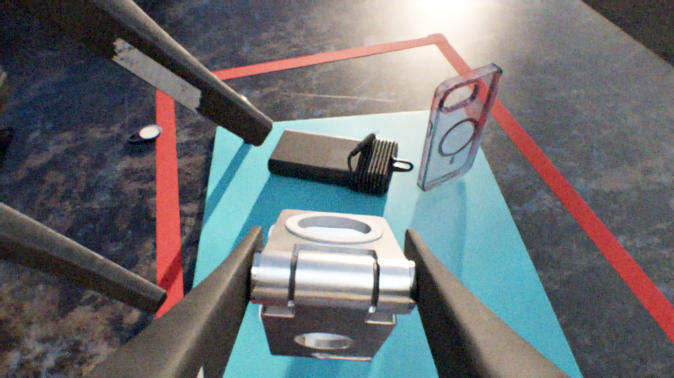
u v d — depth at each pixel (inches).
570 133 21.61
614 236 17.47
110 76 26.07
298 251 5.27
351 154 18.69
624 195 18.87
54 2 5.10
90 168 20.87
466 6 30.73
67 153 21.62
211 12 31.15
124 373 2.65
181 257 17.36
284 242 5.23
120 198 19.54
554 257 16.90
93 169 20.82
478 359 2.91
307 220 6.40
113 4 5.05
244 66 26.38
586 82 24.40
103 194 19.73
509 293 15.78
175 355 2.86
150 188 19.89
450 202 18.69
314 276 4.69
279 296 4.69
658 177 19.51
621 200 18.69
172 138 22.15
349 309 4.82
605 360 14.24
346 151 19.50
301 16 30.38
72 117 23.53
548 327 14.89
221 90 5.42
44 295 16.38
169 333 3.11
